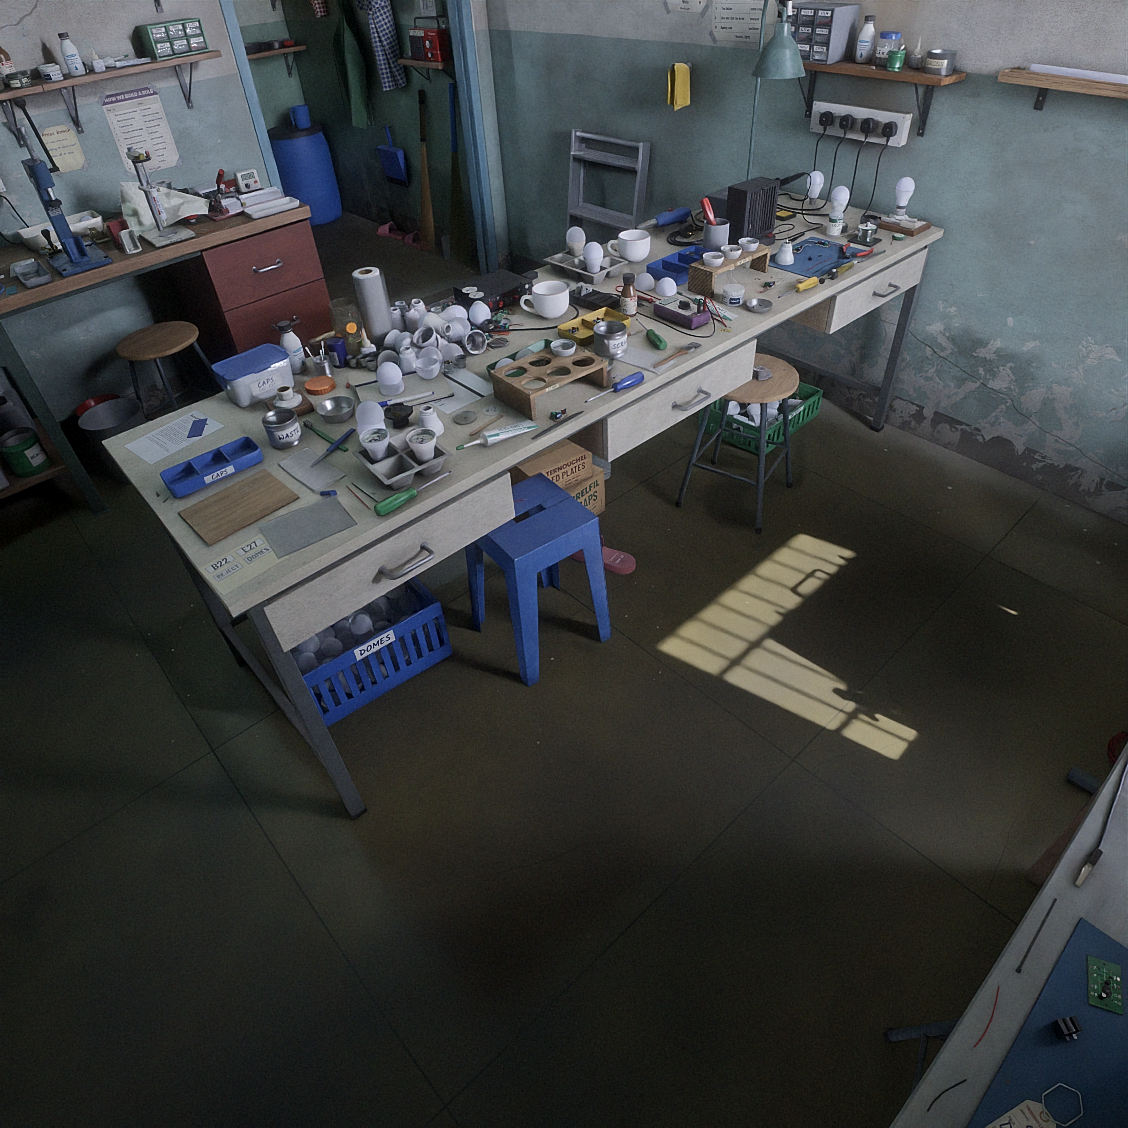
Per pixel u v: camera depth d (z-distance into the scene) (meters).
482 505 1.485
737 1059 1.310
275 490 1.389
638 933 1.488
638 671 1.996
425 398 1.610
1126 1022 0.671
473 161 3.689
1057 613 2.071
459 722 1.900
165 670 2.078
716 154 2.806
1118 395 2.170
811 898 1.521
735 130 2.693
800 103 2.459
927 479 2.566
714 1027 1.352
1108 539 2.291
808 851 1.597
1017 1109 0.627
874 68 2.103
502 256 4.057
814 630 2.072
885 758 1.758
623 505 2.537
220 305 2.596
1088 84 1.758
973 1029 0.681
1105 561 2.218
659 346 1.732
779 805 1.683
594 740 1.840
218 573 1.228
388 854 1.641
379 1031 1.372
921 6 2.041
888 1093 1.253
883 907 1.497
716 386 1.861
